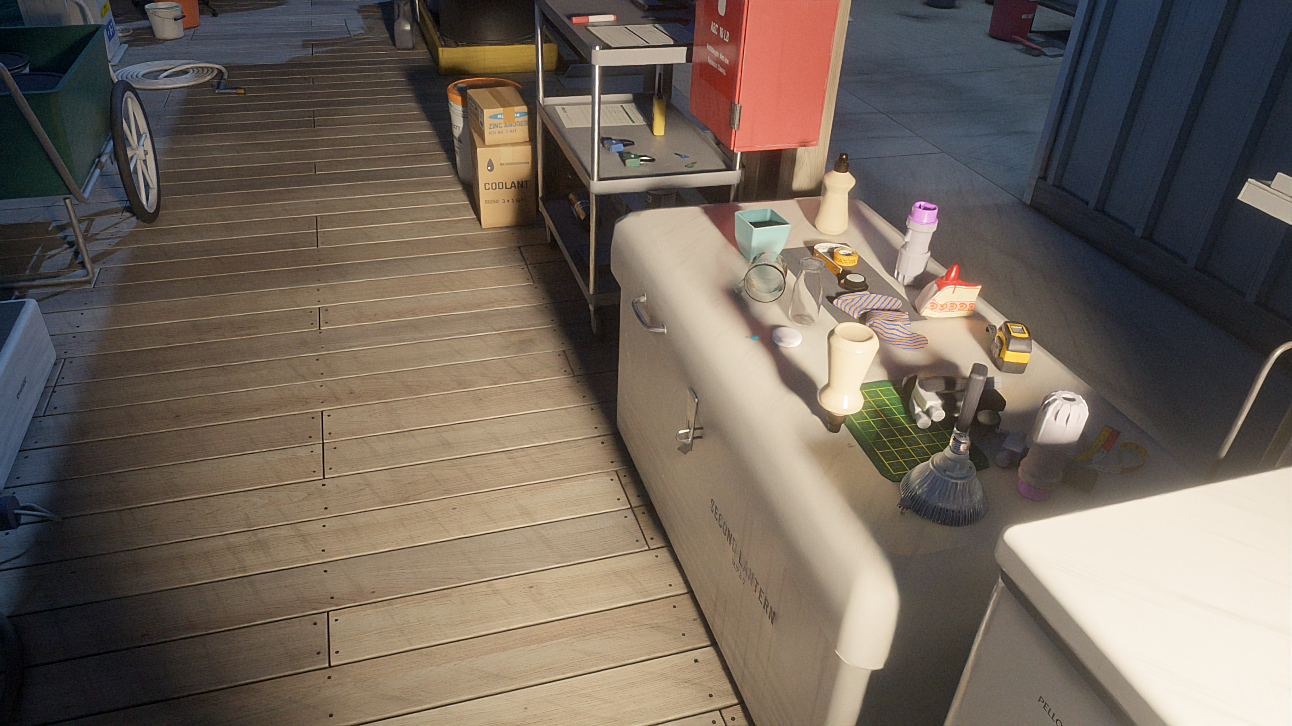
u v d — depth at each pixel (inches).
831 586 48.23
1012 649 36.60
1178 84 121.66
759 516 56.57
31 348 94.10
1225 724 28.64
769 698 61.54
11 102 101.92
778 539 54.09
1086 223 139.23
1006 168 165.02
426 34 217.45
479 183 130.70
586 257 112.26
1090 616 32.29
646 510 85.06
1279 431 45.23
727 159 105.51
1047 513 49.97
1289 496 38.20
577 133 112.57
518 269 124.21
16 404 88.41
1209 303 120.27
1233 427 41.17
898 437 54.85
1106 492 51.79
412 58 208.51
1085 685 32.76
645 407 82.12
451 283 120.11
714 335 64.10
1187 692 29.62
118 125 118.24
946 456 48.65
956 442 47.92
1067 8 244.65
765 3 77.74
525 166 130.94
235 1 248.71
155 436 91.04
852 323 52.38
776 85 82.18
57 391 96.61
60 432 90.85
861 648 46.95
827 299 69.24
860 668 47.73
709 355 63.20
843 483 51.11
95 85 120.87
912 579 45.83
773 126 84.32
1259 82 110.65
